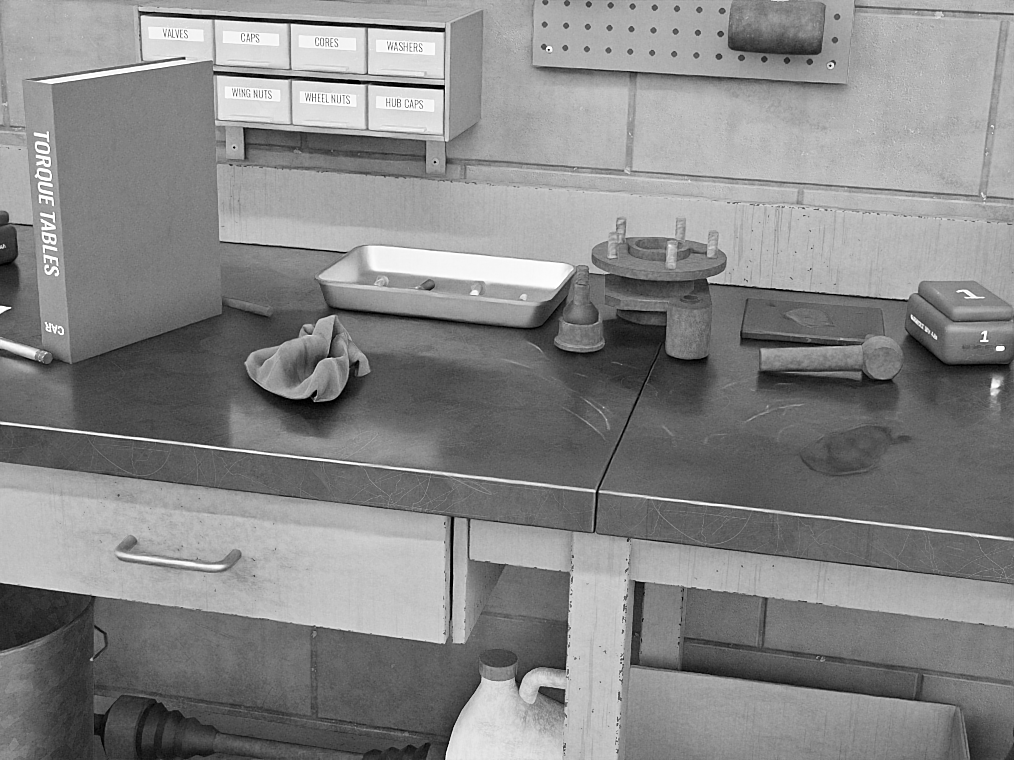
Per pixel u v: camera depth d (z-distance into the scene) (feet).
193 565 4.411
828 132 5.827
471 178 6.199
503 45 5.998
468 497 4.190
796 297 5.853
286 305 5.588
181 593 4.595
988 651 6.352
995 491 4.159
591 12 5.805
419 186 6.134
